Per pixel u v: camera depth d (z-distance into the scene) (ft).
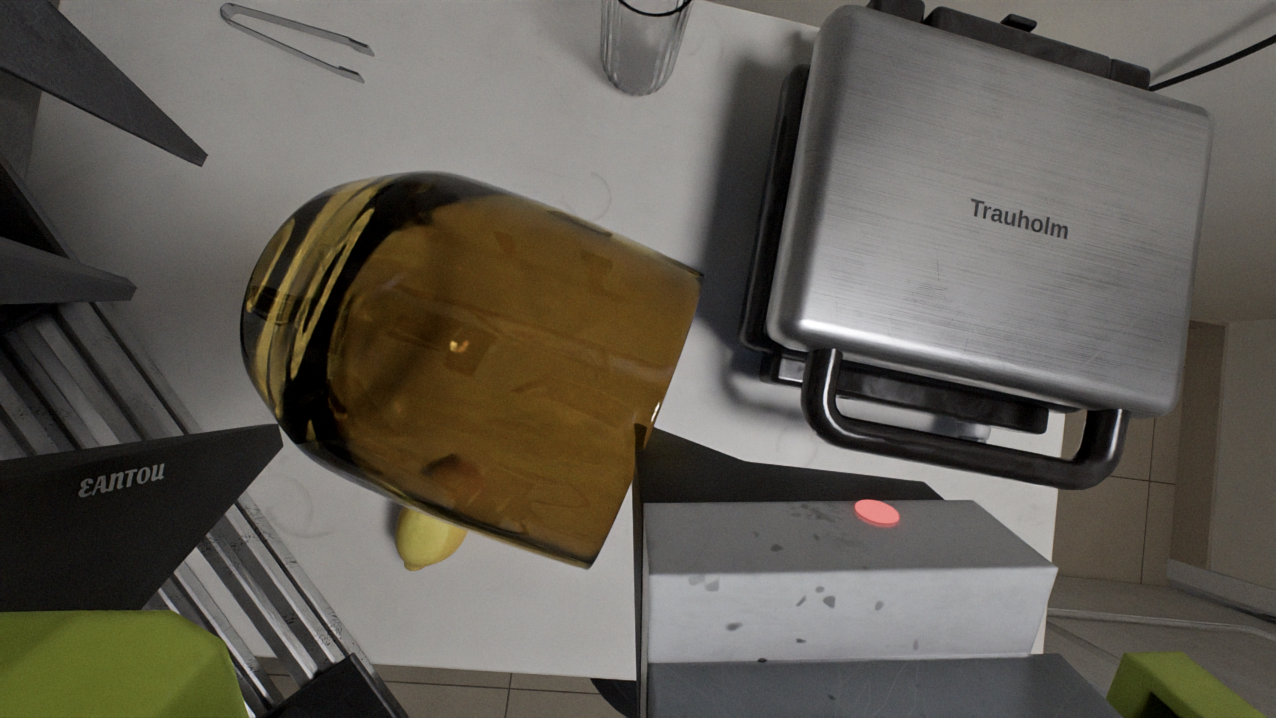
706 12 1.391
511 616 1.275
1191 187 1.114
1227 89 1.592
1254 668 2.801
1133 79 1.189
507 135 1.311
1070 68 1.100
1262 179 2.059
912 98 1.035
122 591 0.250
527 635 1.278
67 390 1.165
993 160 1.054
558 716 3.659
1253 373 3.991
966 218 1.042
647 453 0.258
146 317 1.191
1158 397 1.090
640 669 0.193
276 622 1.121
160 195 1.203
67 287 0.234
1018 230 1.057
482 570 1.269
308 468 1.225
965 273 1.038
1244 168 2.000
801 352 1.219
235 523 1.112
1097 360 1.071
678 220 1.362
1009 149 1.060
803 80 1.234
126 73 1.202
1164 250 1.100
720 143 1.384
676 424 1.344
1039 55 1.136
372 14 1.278
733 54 1.397
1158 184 1.104
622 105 1.352
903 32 1.037
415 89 1.286
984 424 1.311
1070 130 1.080
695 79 1.381
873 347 1.017
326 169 1.252
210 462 0.304
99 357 1.085
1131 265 1.089
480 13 1.312
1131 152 1.098
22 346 1.142
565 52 1.337
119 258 1.188
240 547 1.109
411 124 1.282
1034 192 1.064
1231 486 4.028
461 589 1.261
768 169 1.264
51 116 1.179
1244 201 2.247
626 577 1.314
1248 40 1.399
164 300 1.197
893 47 1.033
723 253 1.375
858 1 1.446
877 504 0.170
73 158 1.182
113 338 1.119
